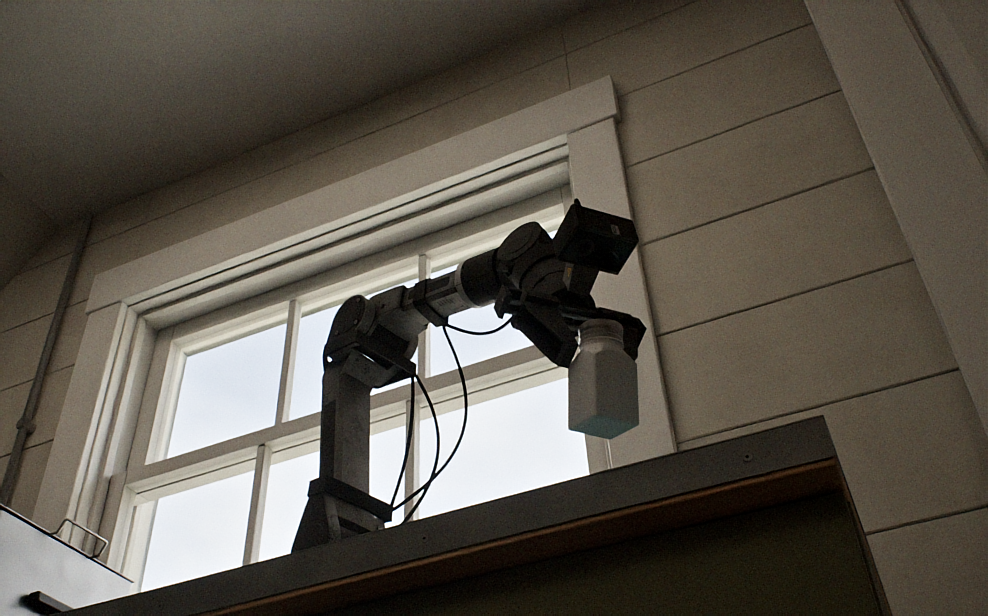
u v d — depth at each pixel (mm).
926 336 1259
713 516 634
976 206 1145
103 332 2034
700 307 1439
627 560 643
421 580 693
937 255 1133
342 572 697
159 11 1958
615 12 1941
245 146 2231
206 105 2139
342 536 1007
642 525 641
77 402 1933
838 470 596
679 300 1463
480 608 669
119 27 1982
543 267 977
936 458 1163
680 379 1382
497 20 2000
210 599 735
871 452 1202
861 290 1339
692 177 1596
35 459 1918
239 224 2040
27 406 1985
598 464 1416
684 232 1535
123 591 1420
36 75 2063
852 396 1257
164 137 2204
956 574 1079
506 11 1985
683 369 1389
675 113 1700
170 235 2174
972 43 1288
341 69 2078
